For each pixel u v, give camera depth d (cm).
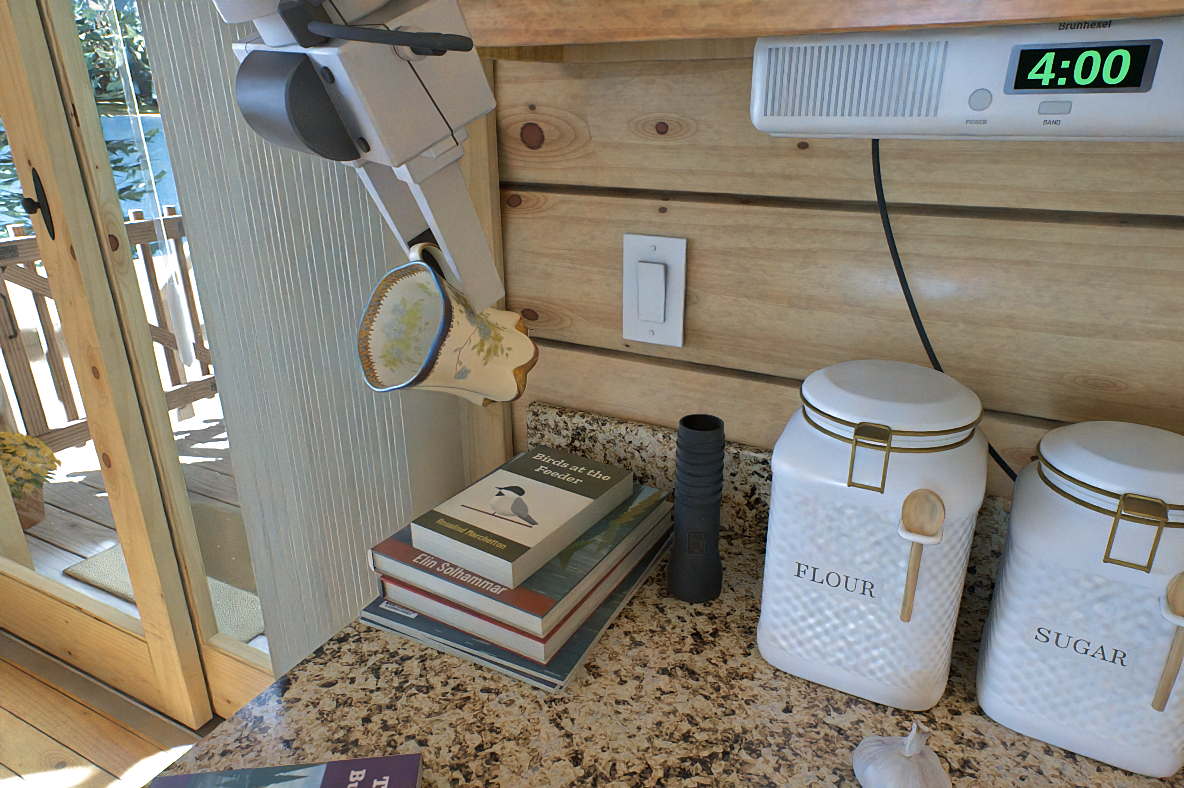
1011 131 39.7
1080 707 53.8
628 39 42.4
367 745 56.1
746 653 64.9
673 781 53.0
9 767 167.6
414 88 28.5
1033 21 33.8
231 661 167.6
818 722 57.9
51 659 198.0
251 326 92.5
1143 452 51.0
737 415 80.9
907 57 40.4
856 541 55.6
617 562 70.4
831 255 71.0
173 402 326.0
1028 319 64.6
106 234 138.4
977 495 52.3
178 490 159.2
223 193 86.5
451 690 61.1
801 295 73.0
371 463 89.9
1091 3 32.6
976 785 52.8
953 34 39.2
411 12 27.7
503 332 39.6
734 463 79.4
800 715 58.5
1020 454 69.3
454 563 66.6
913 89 40.7
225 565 235.1
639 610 70.3
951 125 40.6
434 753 55.4
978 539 70.1
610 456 86.7
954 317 67.3
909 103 41.0
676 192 78.2
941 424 52.6
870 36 41.0
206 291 93.8
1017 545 53.5
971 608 70.5
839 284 71.1
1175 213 59.4
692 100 71.8
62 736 175.2
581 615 66.5
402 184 37.4
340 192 77.9
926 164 65.1
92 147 133.9
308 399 91.3
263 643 203.2
